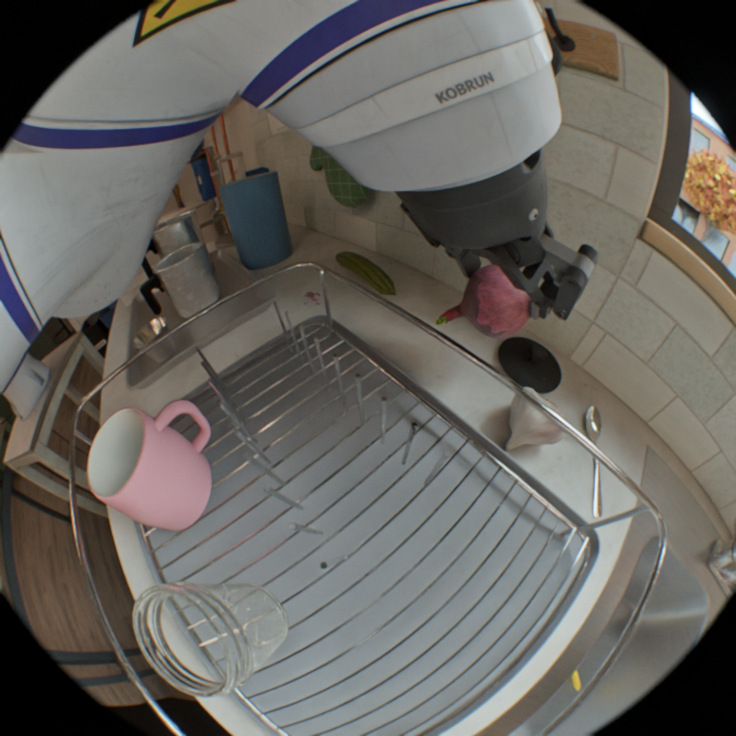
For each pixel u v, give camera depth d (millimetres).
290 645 113
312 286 427
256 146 564
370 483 210
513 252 115
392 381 281
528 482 192
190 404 164
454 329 341
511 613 120
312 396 272
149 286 326
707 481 103
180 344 347
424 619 129
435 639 116
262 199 385
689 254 84
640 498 80
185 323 199
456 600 137
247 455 134
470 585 144
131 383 272
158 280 332
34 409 243
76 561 505
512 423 219
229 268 514
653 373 185
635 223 131
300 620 130
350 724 55
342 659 107
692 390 132
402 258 459
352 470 218
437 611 121
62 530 594
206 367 189
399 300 388
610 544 135
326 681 90
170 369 308
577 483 189
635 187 106
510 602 127
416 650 111
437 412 230
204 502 166
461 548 166
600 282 207
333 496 202
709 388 105
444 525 181
